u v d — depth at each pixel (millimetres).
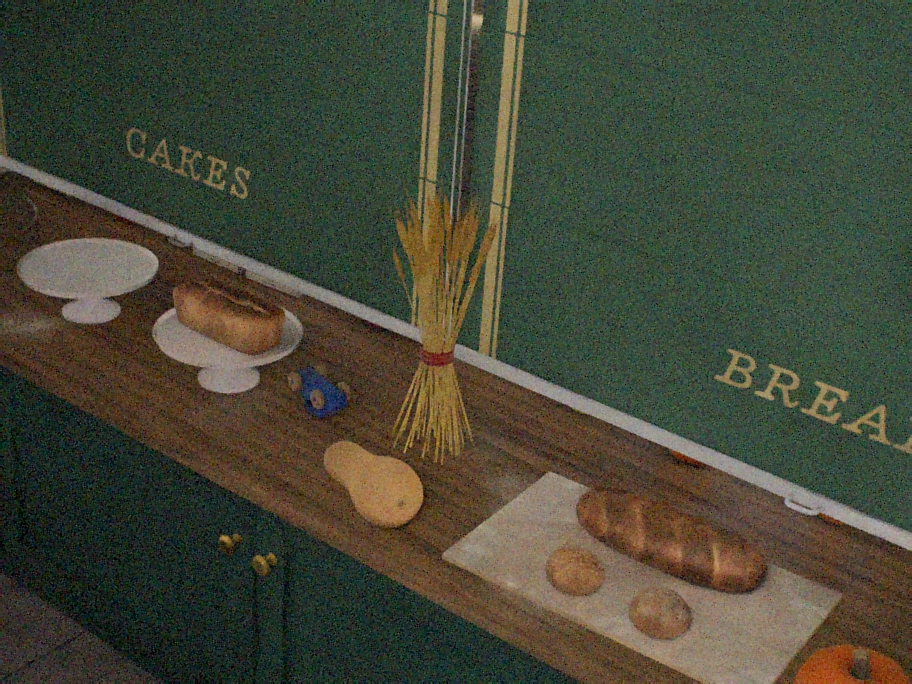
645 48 2070
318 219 2622
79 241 2748
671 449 2326
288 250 2702
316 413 2376
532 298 2357
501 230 2352
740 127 2013
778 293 2061
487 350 2459
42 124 3072
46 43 2971
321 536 2108
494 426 2396
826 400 2067
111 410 2360
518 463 2293
